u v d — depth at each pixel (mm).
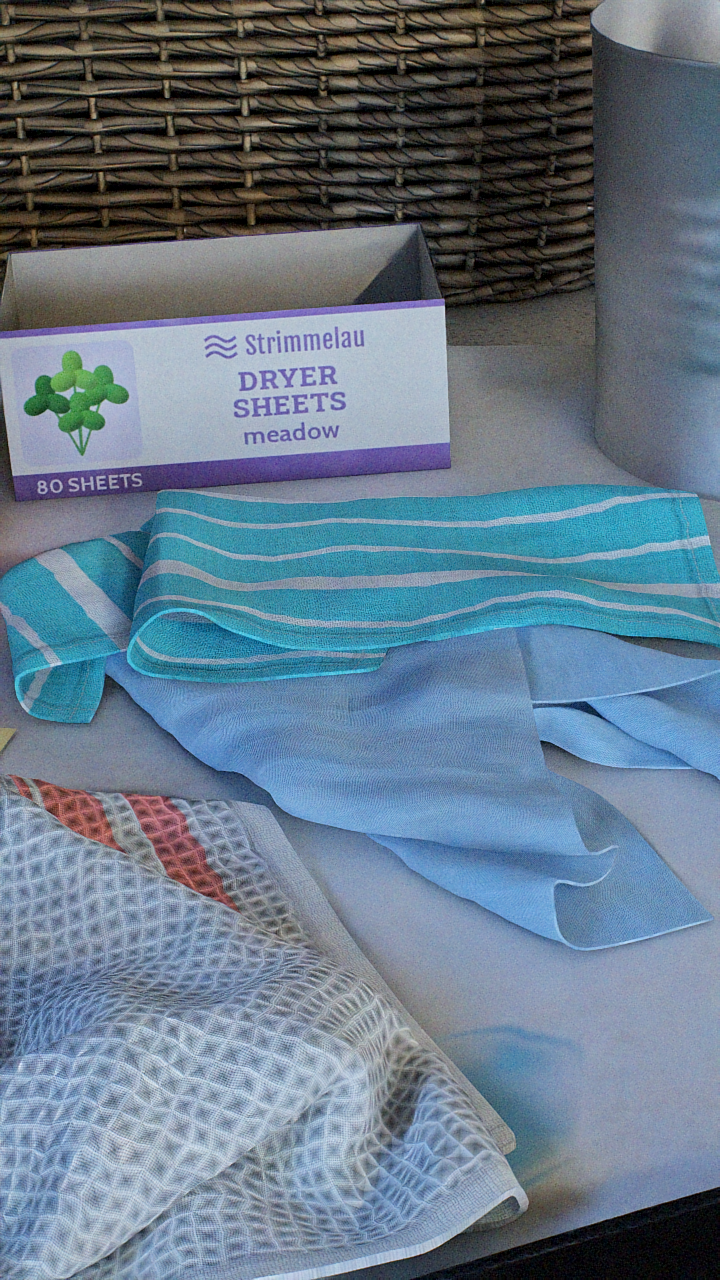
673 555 880
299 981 610
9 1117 575
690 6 985
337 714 766
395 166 1200
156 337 940
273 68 1180
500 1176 564
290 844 722
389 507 912
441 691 762
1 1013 658
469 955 677
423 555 873
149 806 734
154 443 960
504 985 664
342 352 948
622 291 934
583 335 1196
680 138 880
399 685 777
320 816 723
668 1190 587
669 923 682
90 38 1188
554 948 678
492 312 1231
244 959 638
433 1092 595
